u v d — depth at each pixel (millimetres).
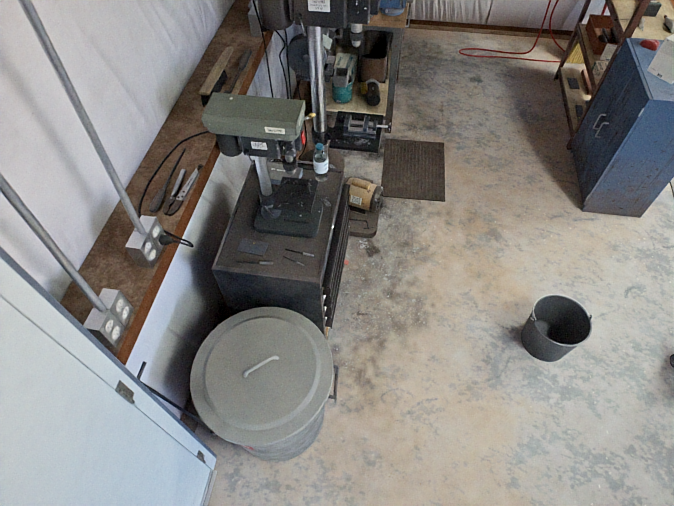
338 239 2100
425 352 2543
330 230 2039
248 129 1591
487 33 4429
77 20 1230
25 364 928
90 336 1132
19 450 940
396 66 3133
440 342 2577
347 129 2450
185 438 1811
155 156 1713
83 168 1334
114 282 1393
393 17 2895
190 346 2269
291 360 1849
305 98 3870
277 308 2012
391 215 3117
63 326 1027
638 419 2325
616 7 2985
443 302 2725
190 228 2085
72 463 1118
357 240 2997
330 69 2533
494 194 3222
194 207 1638
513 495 2131
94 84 1328
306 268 1929
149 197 1593
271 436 1700
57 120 1209
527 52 4212
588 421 2321
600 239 2986
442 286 2789
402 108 3783
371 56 3895
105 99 1387
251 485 2164
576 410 2354
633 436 2278
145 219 1398
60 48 1186
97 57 1327
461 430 2301
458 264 2882
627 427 2303
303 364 1840
